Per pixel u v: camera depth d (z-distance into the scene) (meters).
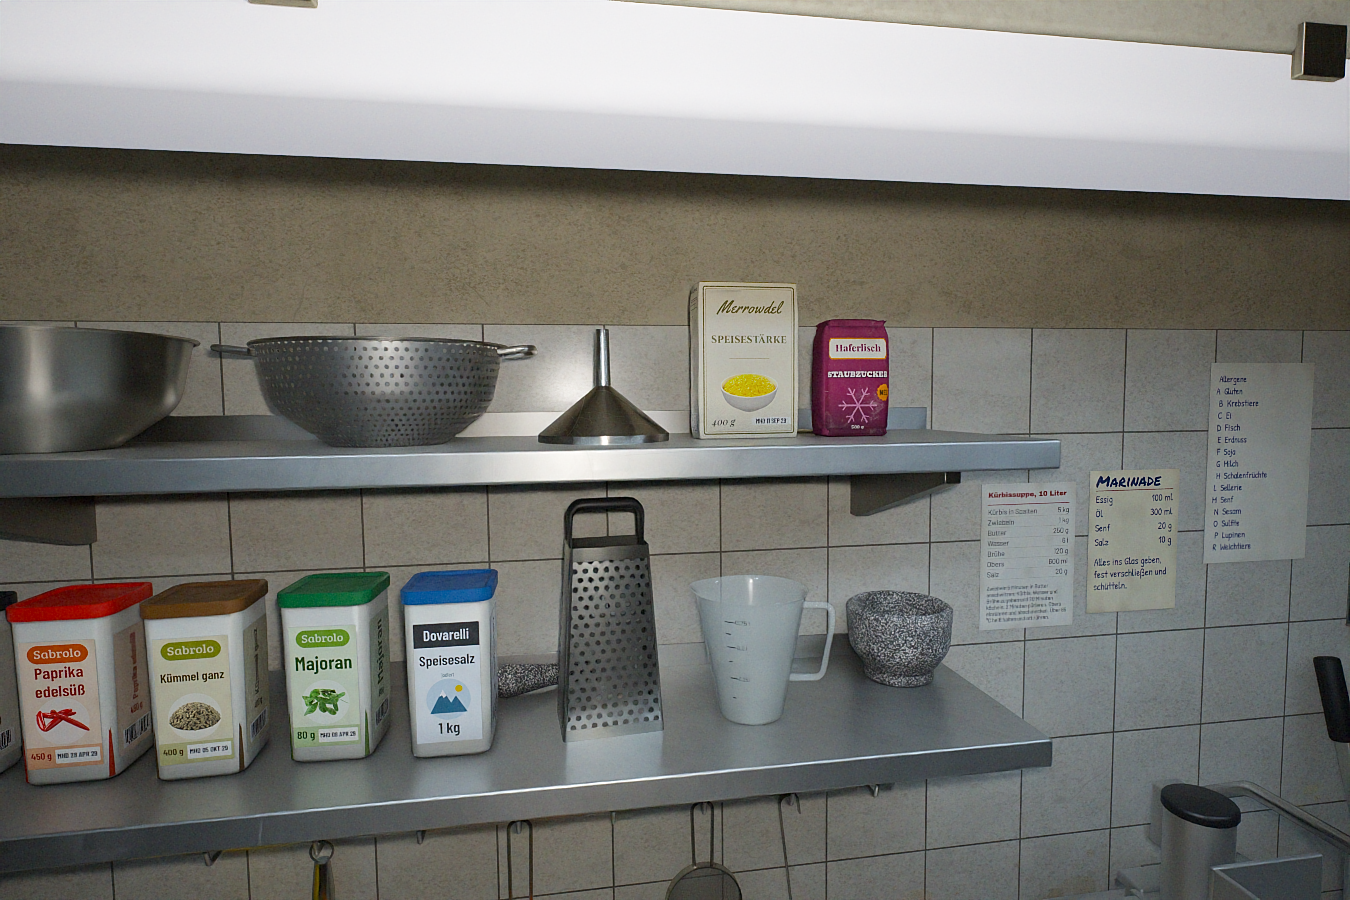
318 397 0.635
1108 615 1.064
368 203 0.862
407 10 0.276
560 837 0.952
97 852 0.602
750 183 0.935
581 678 0.748
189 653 0.667
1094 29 0.317
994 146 0.348
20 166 0.802
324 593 0.692
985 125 0.326
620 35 0.290
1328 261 1.085
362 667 0.706
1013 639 1.041
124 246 0.823
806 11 0.297
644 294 0.923
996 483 1.020
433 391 0.661
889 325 0.979
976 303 0.997
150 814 0.622
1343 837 0.717
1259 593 1.104
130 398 0.664
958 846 1.049
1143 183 0.411
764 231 0.942
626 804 0.673
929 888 1.046
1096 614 1.061
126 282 0.826
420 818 0.643
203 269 0.838
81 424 0.646
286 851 0.897
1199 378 1.062
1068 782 1.072
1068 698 1.062
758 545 0.969
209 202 0.835
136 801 0.642
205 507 0.855
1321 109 0.346
